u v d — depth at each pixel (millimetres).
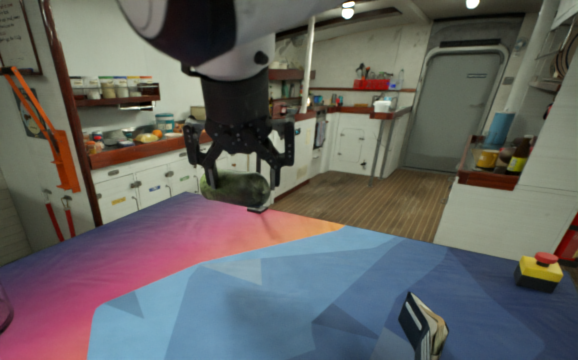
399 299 731
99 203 1957
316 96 5212
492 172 1706
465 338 621
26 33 1564
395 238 1007
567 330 640
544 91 2272
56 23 1987
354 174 5033
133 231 1059
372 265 863
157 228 1079
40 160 2036
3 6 1572
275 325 657
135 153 2046
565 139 1365
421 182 4652
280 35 4178
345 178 4835
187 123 392
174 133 2525
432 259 891
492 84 4350
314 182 4652
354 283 789
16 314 689
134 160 2079
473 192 1626
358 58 4980
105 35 2254
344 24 3901
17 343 613
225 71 305
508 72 4144
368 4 3284
